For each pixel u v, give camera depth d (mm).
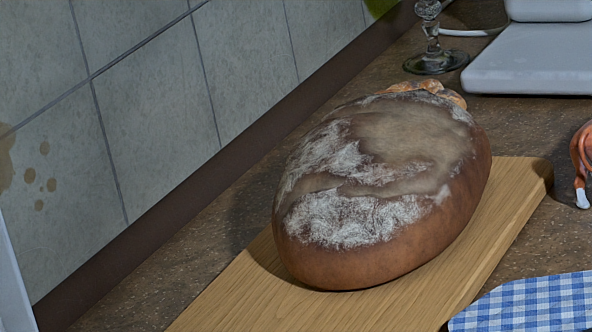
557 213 1273
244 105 1452
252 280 1201
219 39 1408
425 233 1163
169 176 1348
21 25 1164
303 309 1149
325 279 1157
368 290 1162
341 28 1615
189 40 1365
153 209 1324
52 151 1204
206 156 1399
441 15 1748
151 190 1325
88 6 1235
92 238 1255
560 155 1373
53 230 1210
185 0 1356
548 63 1488
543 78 1471
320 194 1167
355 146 1196
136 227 1300
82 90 1234
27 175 1179
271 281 1195
